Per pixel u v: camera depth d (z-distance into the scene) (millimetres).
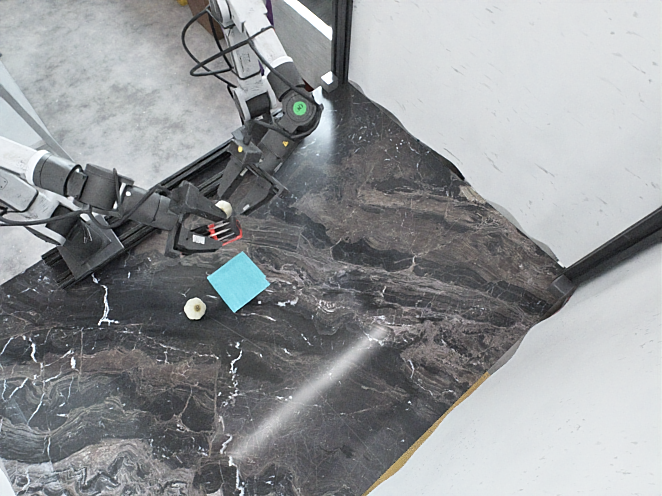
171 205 664
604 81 682
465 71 895
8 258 1985
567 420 415
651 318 473
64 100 2404
